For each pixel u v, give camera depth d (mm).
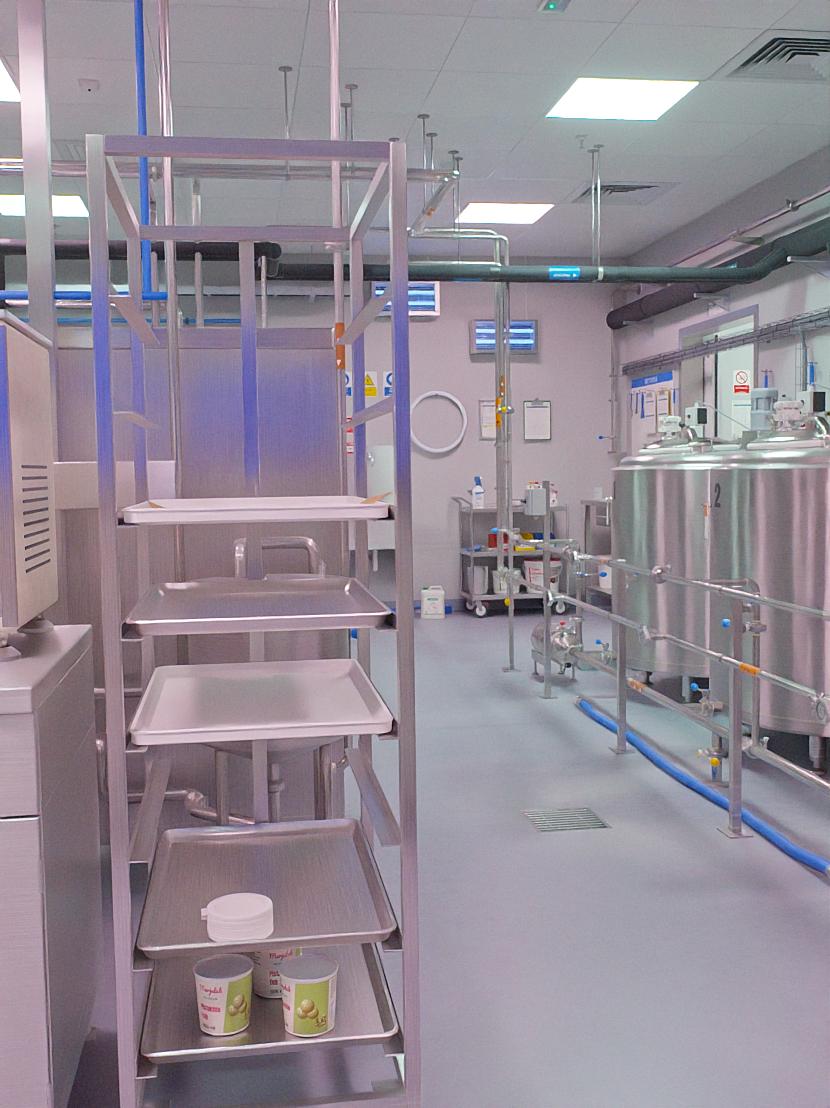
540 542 6066
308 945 1841
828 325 6157
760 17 4428
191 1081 2226
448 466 9381
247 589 2368
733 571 4470
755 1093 2152
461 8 4296
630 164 6559
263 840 2380
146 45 4618
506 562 9507
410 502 1782
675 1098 2139
